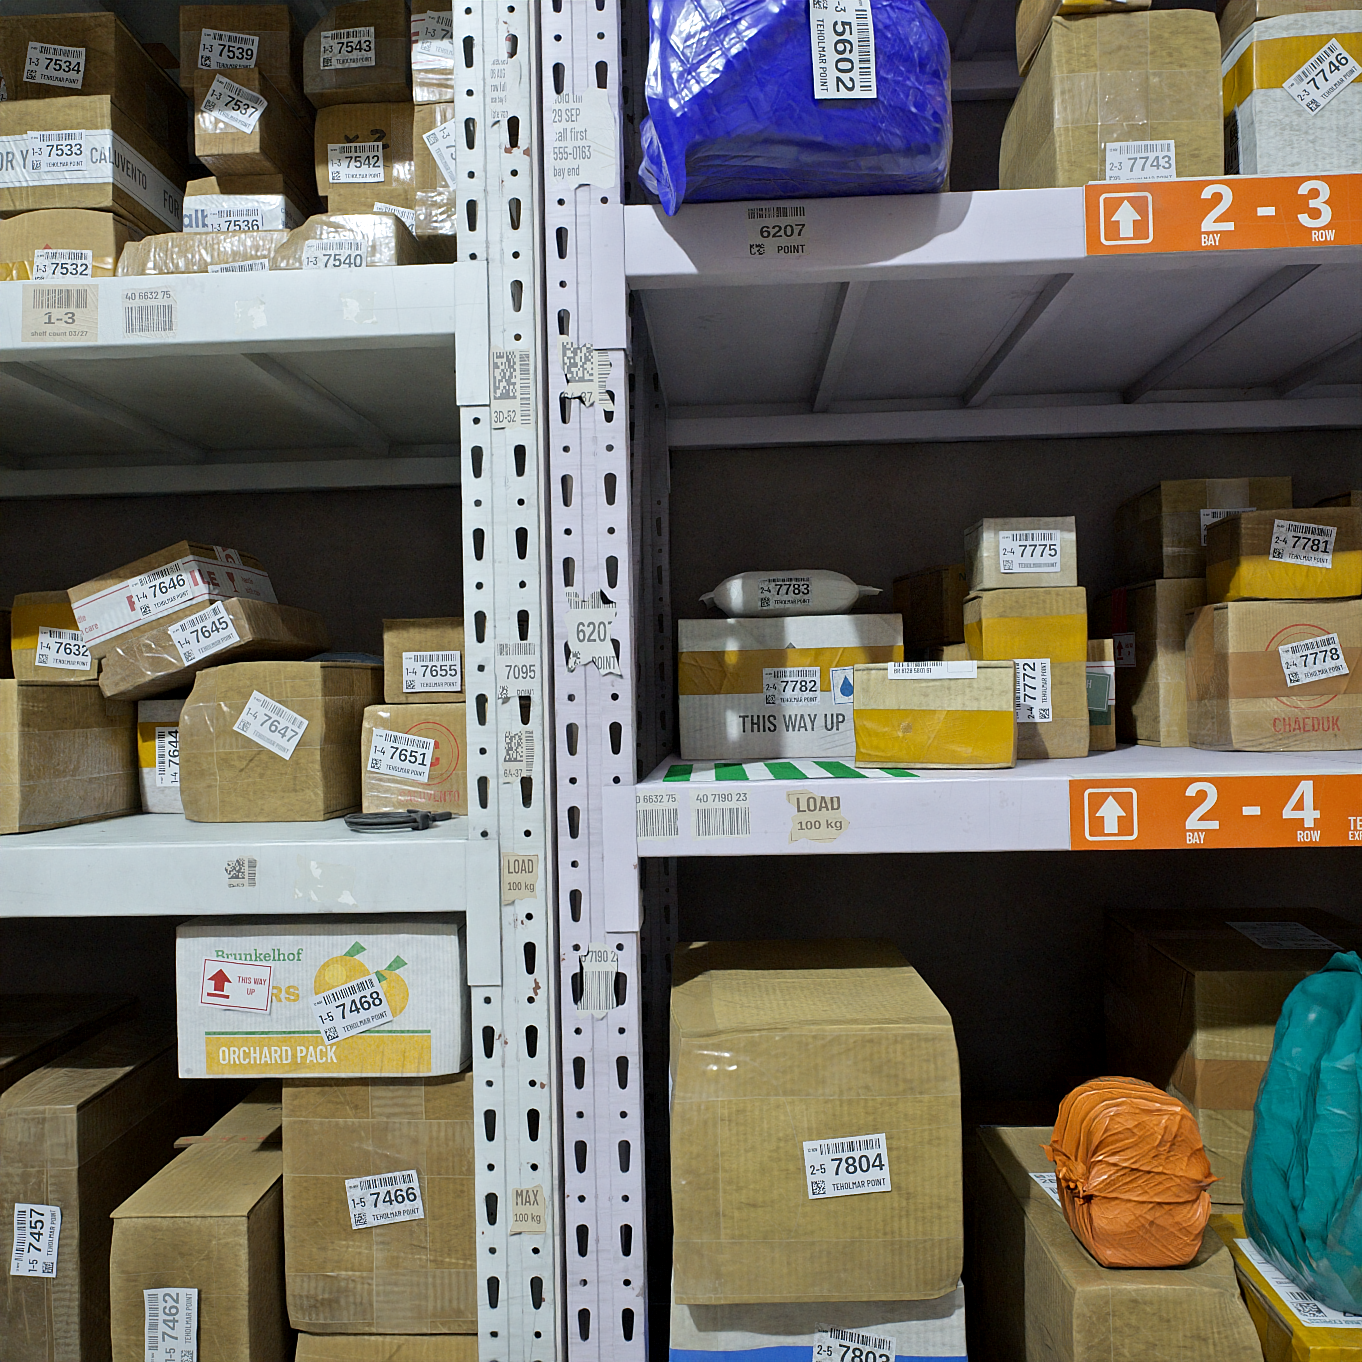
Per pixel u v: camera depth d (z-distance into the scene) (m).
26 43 1.097
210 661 1.046
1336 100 0.972
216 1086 1.474
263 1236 0.863
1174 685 1.178
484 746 0.839
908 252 0.829
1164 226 0.816
